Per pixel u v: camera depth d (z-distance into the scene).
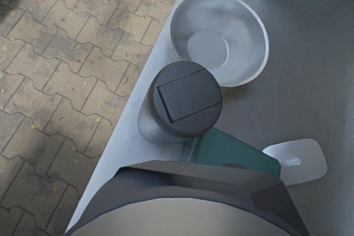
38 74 1.321
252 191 0.062
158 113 0.278
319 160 0.446
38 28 1.428
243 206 0.058
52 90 1.296
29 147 1.177
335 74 0.539
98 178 0.407
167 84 0.291
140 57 1.429
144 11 1.557
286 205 0.064
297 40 0.563
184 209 0.054
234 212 0.055
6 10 1.449
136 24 1.513
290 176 0.422
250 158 0.360
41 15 1.463
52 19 1.461
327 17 0.601
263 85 0.508
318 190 0.439
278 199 0.064
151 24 1.525
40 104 1.261
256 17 0.497
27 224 1.058
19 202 1.086
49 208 1.090
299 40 0.564
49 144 1.192
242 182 0.065
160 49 0.514
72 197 1.116
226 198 0.060
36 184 1.121
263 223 0.055
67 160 1.174
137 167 0.095
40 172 1.141
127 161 0.422
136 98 0.467
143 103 0.343
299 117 0.490
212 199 0.058
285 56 0.543
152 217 0.053
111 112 1.286
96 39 1.442
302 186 0.439
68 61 1.370
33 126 1.216
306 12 0.599
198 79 0.298
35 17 1.453
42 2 1.499
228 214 0.054
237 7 0.514
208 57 0.515
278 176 0.357
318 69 0.539
